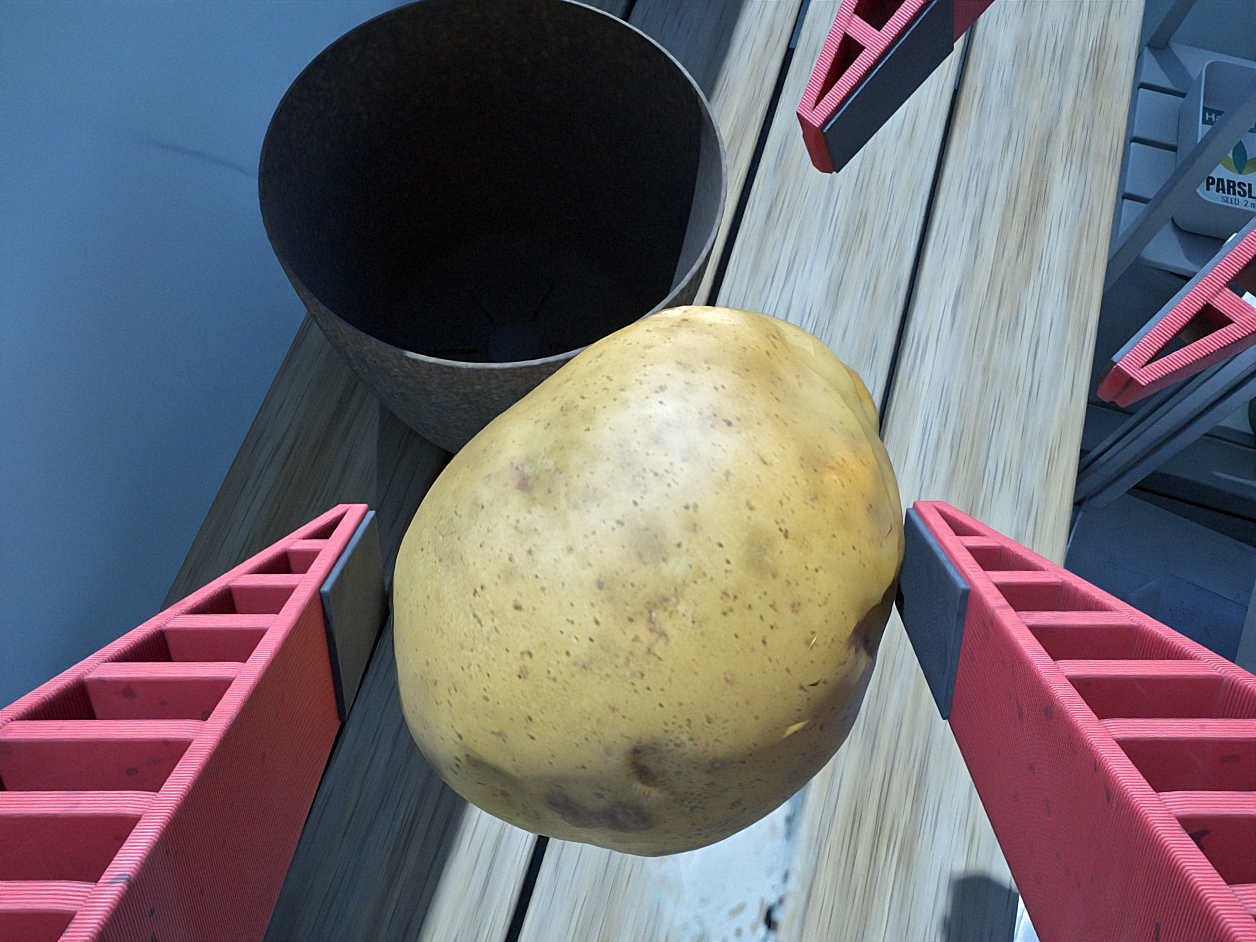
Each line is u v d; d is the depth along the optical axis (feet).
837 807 1.299
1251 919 0.233
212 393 1.611
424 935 1.227
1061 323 1.585
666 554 0.400
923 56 0.498
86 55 1.120
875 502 0.429
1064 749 0.313
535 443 0.444
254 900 0.331
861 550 0.418
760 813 0.463
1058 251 1.636
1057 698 0.319
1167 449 3.140
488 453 0.459
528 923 1.236
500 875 1.255
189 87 1.320
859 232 1.638
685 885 1.256
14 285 1.113
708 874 1.261
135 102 1.223
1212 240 2.741
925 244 1.658
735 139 1.702
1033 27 1.818
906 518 0.474
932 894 1.263
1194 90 2.802
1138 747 0.302
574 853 1.267
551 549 0.411
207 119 1.380
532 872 1.579
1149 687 0.334
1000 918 1.255
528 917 1.240
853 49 0.487
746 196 2.083
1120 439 3.329
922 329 1.573
